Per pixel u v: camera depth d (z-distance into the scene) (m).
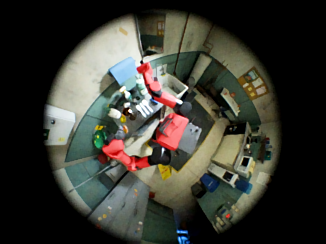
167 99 0.379
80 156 0.572
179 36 0.359
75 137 0.394
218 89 1.532
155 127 1.683
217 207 0.535
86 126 0.508
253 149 0.717
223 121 1.898
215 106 1.964
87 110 0.421
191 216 1.171
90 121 0.536
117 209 0.383
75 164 0.477
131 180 1.174
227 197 0.566
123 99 0.806
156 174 1.491
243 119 1.302
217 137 1.775
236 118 1.568
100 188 0.622
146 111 0.815
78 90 0.223
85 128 0.505
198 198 1.052
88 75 0.223
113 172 0.996
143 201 0.832
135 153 1.543
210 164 1.619
